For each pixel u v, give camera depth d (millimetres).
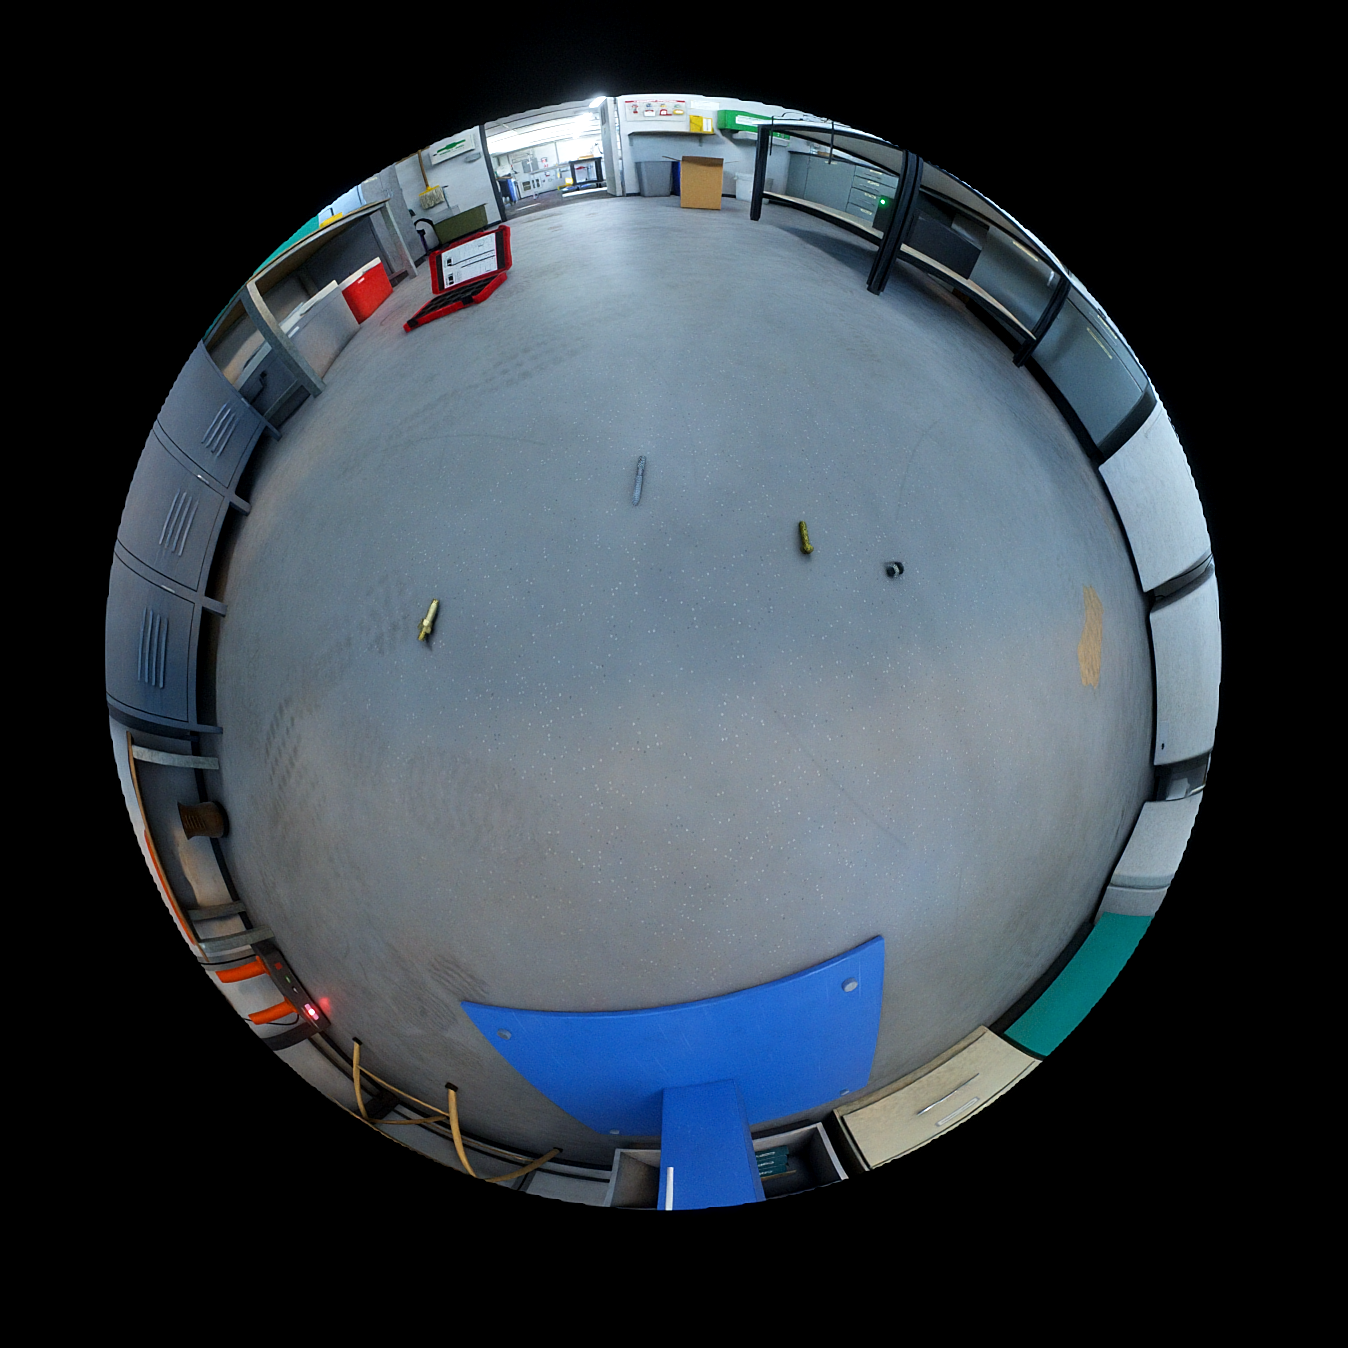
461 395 404
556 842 299
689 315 429
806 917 279
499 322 450
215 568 401
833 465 364
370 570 354
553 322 436
